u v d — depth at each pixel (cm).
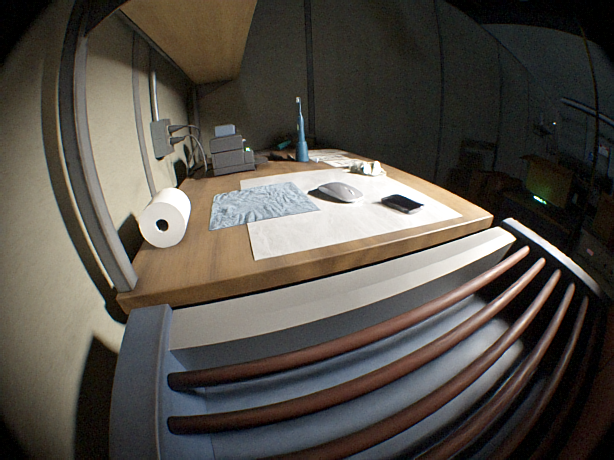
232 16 27.4
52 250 14.0
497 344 13.9
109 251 20.4
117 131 30.8
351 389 13.2
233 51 50.9
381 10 92.0
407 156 163.8
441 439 13.6
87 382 13.6
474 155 187.2
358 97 128.3
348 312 19.8
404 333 26.5
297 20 89.0
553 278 18.8
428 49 115.8
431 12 94.1
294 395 20.4
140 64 34.8
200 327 17.8
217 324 18.2
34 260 10.5
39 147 10.0
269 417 11.6
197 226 39.7
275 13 82.8
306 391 20.8
